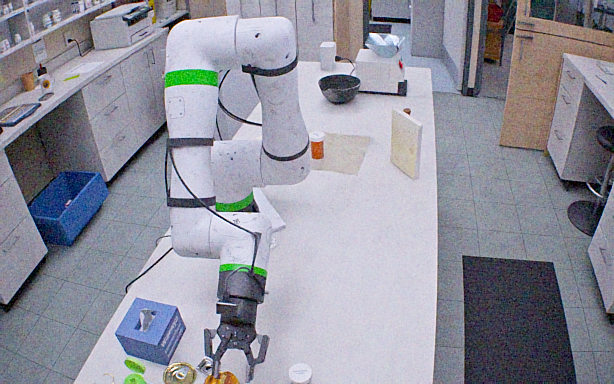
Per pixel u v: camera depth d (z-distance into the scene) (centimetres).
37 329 210.5
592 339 190.4
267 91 100.0
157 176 334.0
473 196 295.8
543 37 286.4
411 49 539.2
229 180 122.9
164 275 119.8
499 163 328.9
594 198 286.8
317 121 191.2
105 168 308.3
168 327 95.4
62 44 309.7
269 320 106.5
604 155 270.9
